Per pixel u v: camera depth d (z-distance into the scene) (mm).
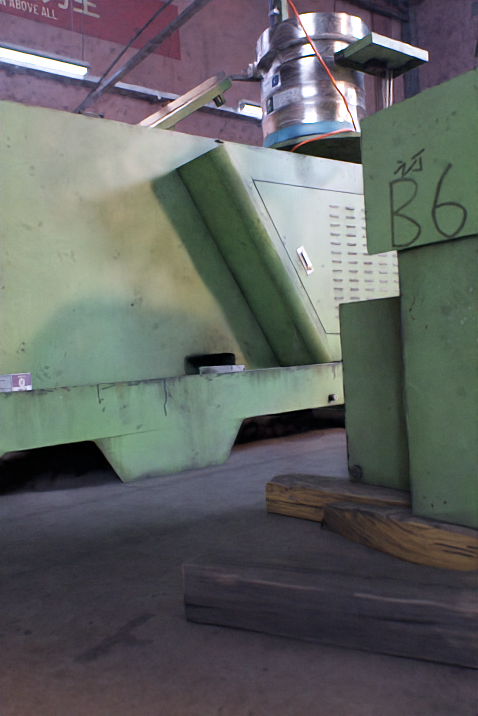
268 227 2249
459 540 980
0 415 1651
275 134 2762
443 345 984
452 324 969
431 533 1015
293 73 2694
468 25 8130
